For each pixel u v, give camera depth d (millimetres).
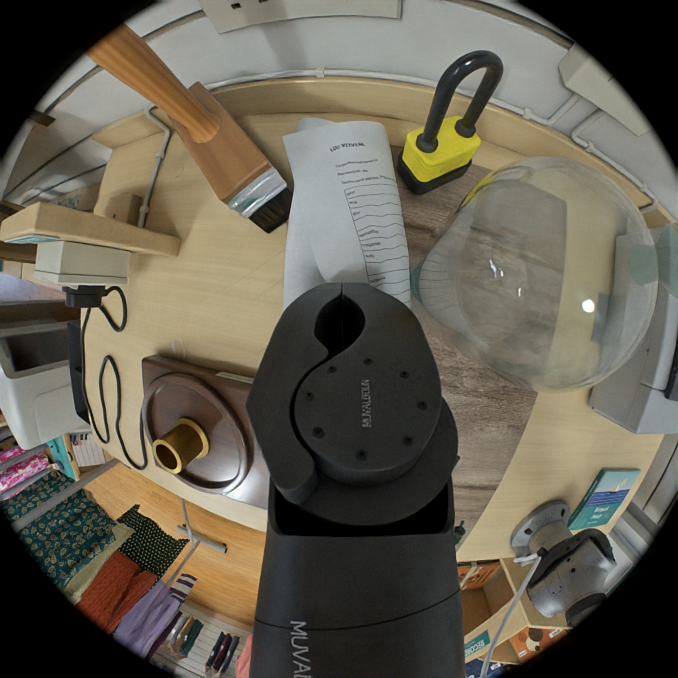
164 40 90
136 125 198
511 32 63
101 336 279
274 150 218
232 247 236
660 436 183
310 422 65
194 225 239
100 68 94
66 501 450
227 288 242
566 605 94
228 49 120
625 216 166
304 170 167
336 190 168
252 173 134
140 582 515
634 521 270
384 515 55
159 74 67
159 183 238
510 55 84
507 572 562
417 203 206
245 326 244
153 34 82
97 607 297
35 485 401
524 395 214
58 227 98
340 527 59
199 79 155
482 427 223
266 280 236
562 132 133
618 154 109
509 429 220
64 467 1026
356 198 168
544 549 176
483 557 248
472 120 117
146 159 237
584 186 174
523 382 212
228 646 1206
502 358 213
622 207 161
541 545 188
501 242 200
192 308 250
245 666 892
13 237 91
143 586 506
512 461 226
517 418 217
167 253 226
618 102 52
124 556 608
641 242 131
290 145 167
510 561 610
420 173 164
